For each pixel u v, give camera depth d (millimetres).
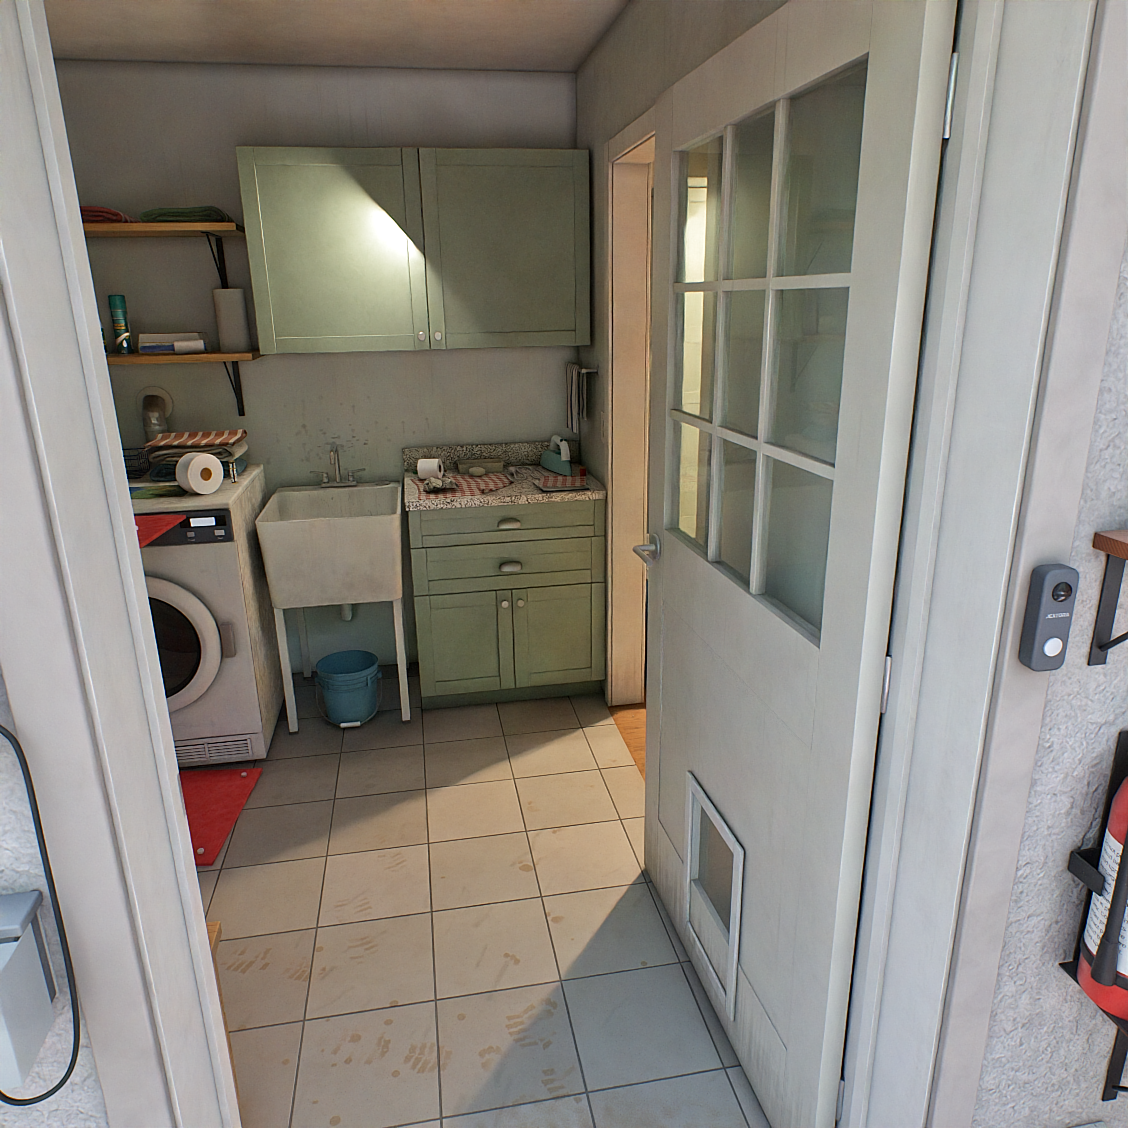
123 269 3169
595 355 3245
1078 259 840
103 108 3008
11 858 844
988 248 943
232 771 2950
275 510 3310
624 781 2865
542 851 2511
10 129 716
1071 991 1180
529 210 3071
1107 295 857
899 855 1214
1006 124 902
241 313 3142
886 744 1228
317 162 2896
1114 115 803
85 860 840
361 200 2962
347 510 3458
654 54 2277
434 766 2980
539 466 3616
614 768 2946
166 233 3006
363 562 3043
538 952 2123
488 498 3074
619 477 3108
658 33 2232
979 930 1089
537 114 3265
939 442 1037
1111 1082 1247
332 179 2927
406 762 3009
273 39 2761
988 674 993
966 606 1025
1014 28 881
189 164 3107
